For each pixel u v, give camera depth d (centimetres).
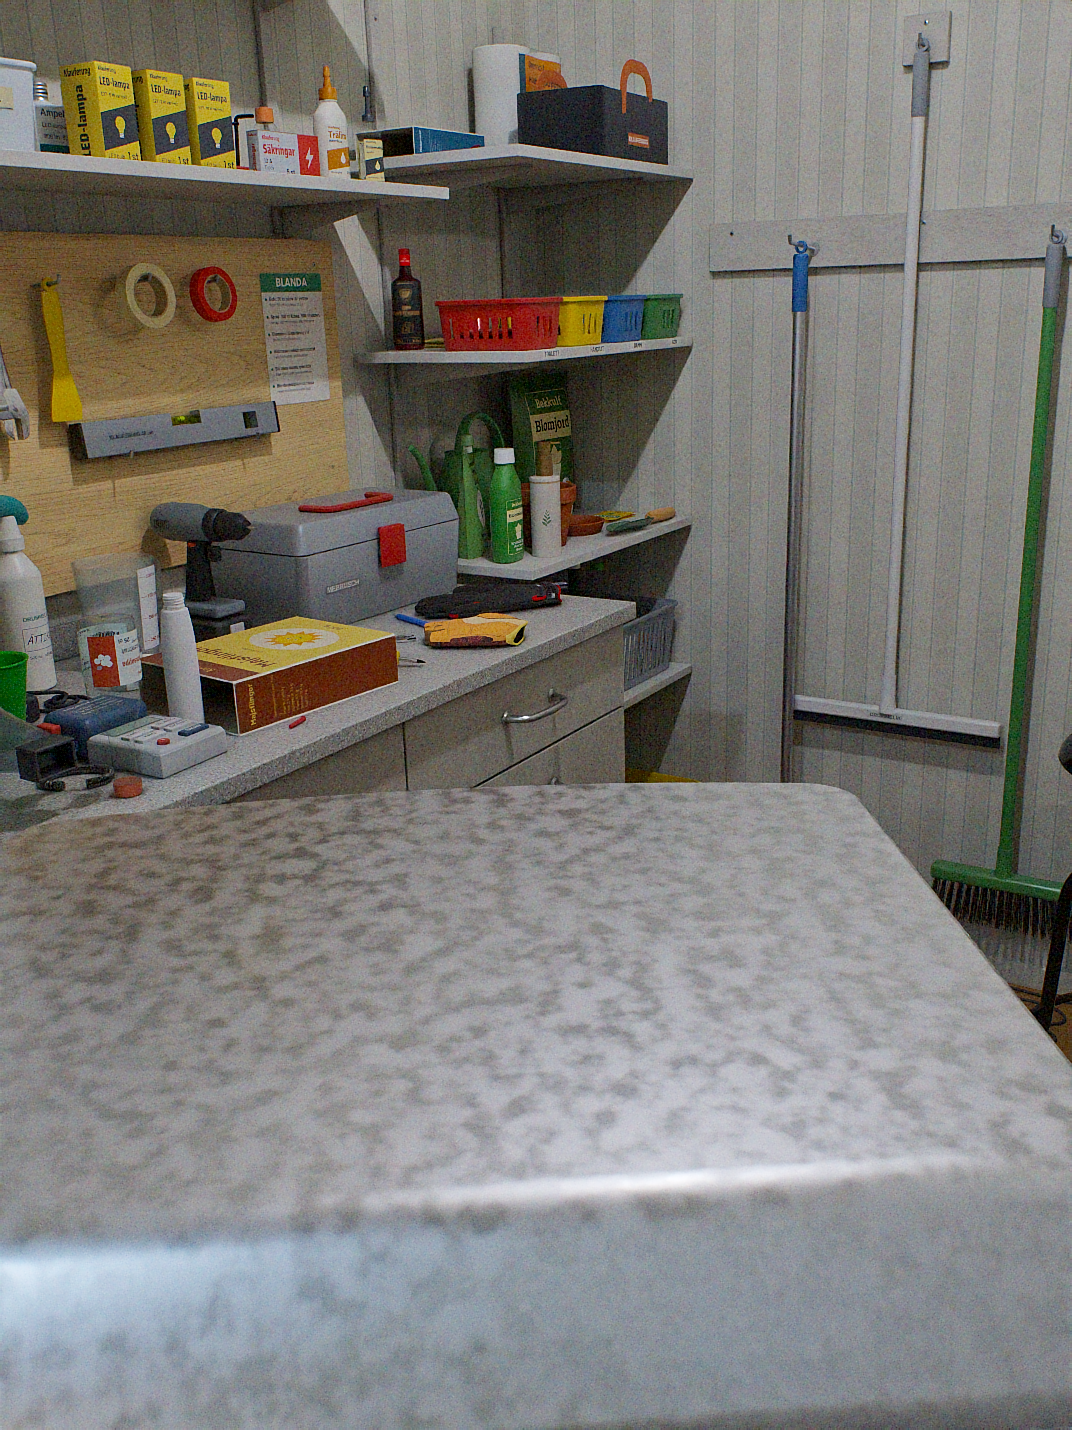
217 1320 60.1
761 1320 60.6
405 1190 64.0
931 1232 62.6
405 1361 59.5
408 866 100.7
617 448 287.9
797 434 255.4
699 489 280.2
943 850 273.3
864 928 88.7
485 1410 58.7
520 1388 59.1
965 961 83.9
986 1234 62.6
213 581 209.2
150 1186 64.8
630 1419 58.7
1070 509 241.9
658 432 281.7
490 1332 60.2
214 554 194.6
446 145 228.2
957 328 243.7
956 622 258.8
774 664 282.1
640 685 277.1
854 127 243.7
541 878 97.9
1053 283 227.1
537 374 292.1
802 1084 71.5
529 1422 58.5
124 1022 79.9
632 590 295.7
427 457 262.3
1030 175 230.4
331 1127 69.0
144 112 168.2
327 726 158.3
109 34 186.6
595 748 217.2
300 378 224.3
